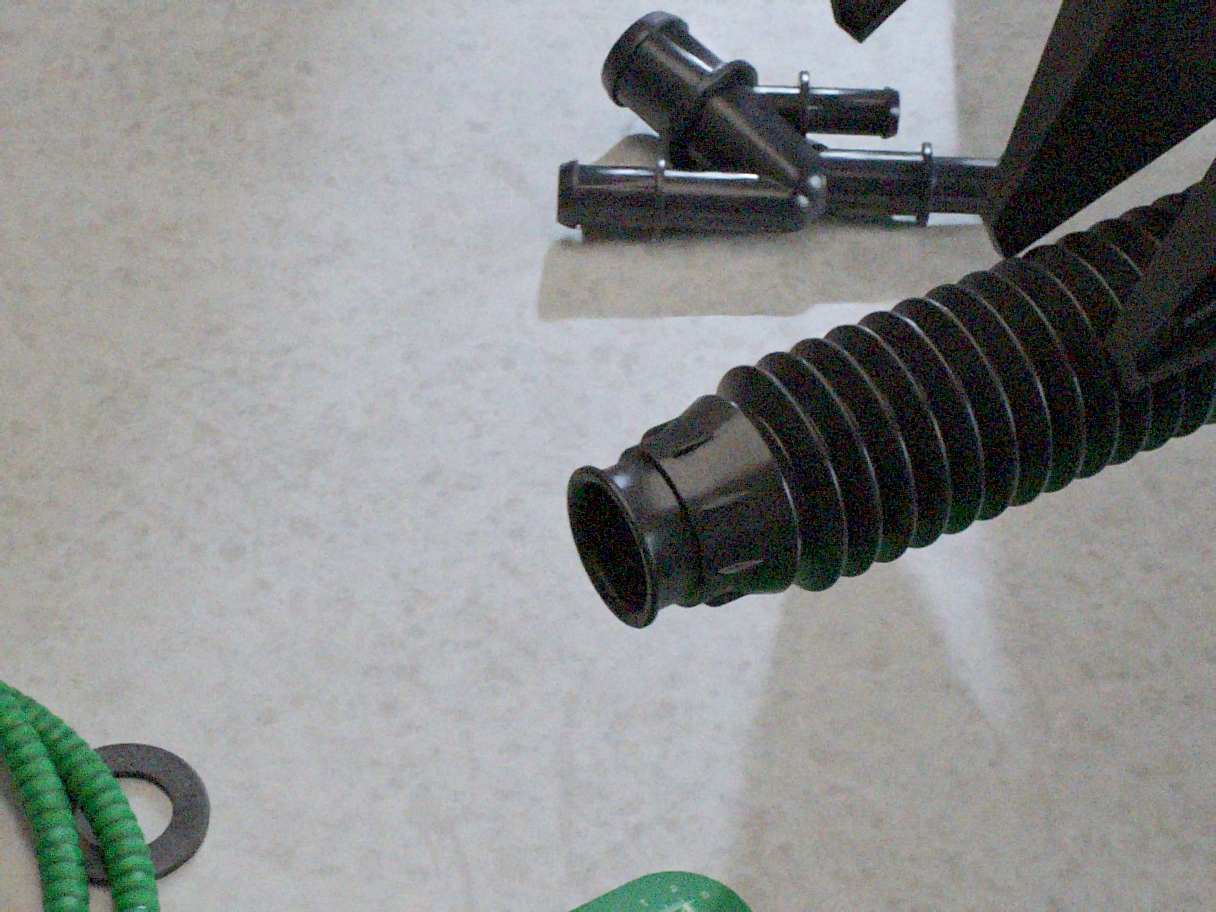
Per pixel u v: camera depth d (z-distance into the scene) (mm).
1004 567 1062
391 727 1033
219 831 1010
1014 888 982
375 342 1142
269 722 1036
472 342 1139
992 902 979
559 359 1132
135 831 992
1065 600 1052
